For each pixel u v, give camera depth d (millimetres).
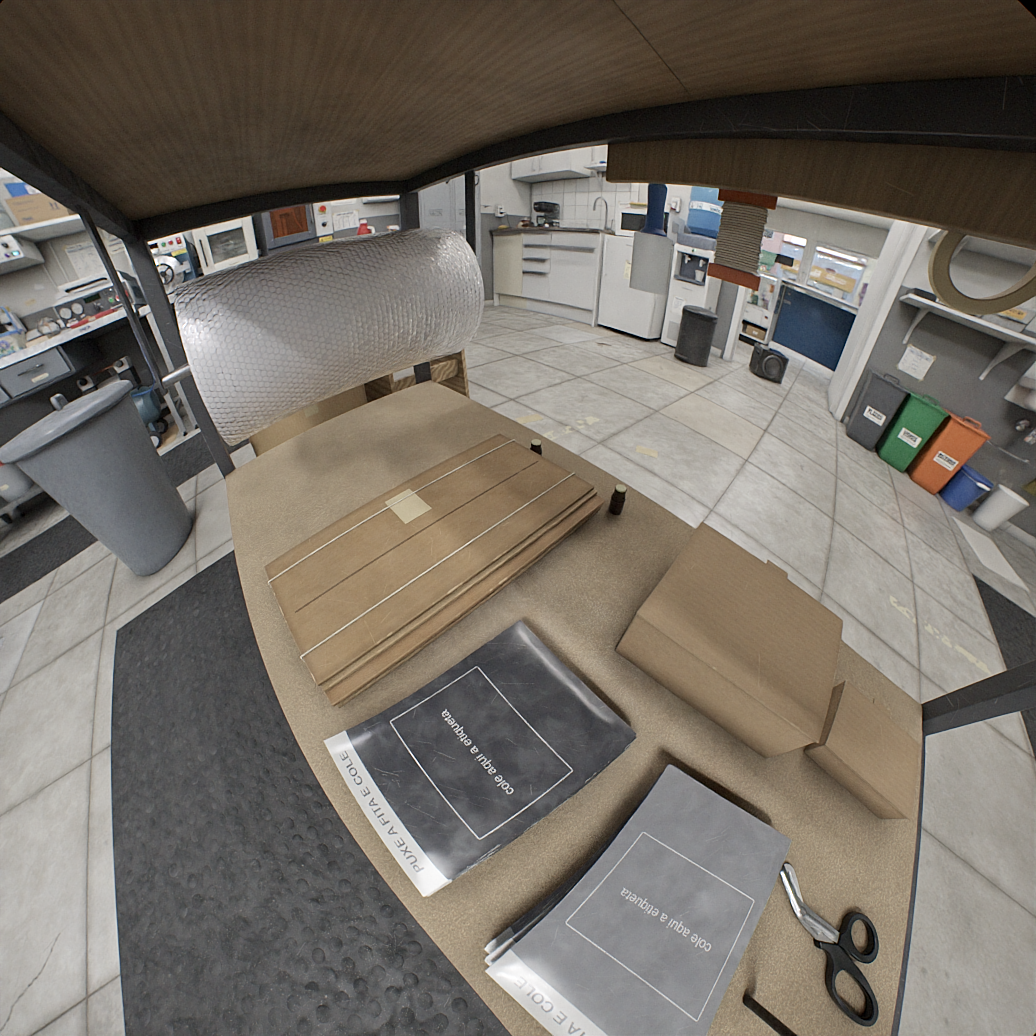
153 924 177
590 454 1117
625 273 2005
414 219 641
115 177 148
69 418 364
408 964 225
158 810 301
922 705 262
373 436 774
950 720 210
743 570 372
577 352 1930
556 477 578
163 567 739
